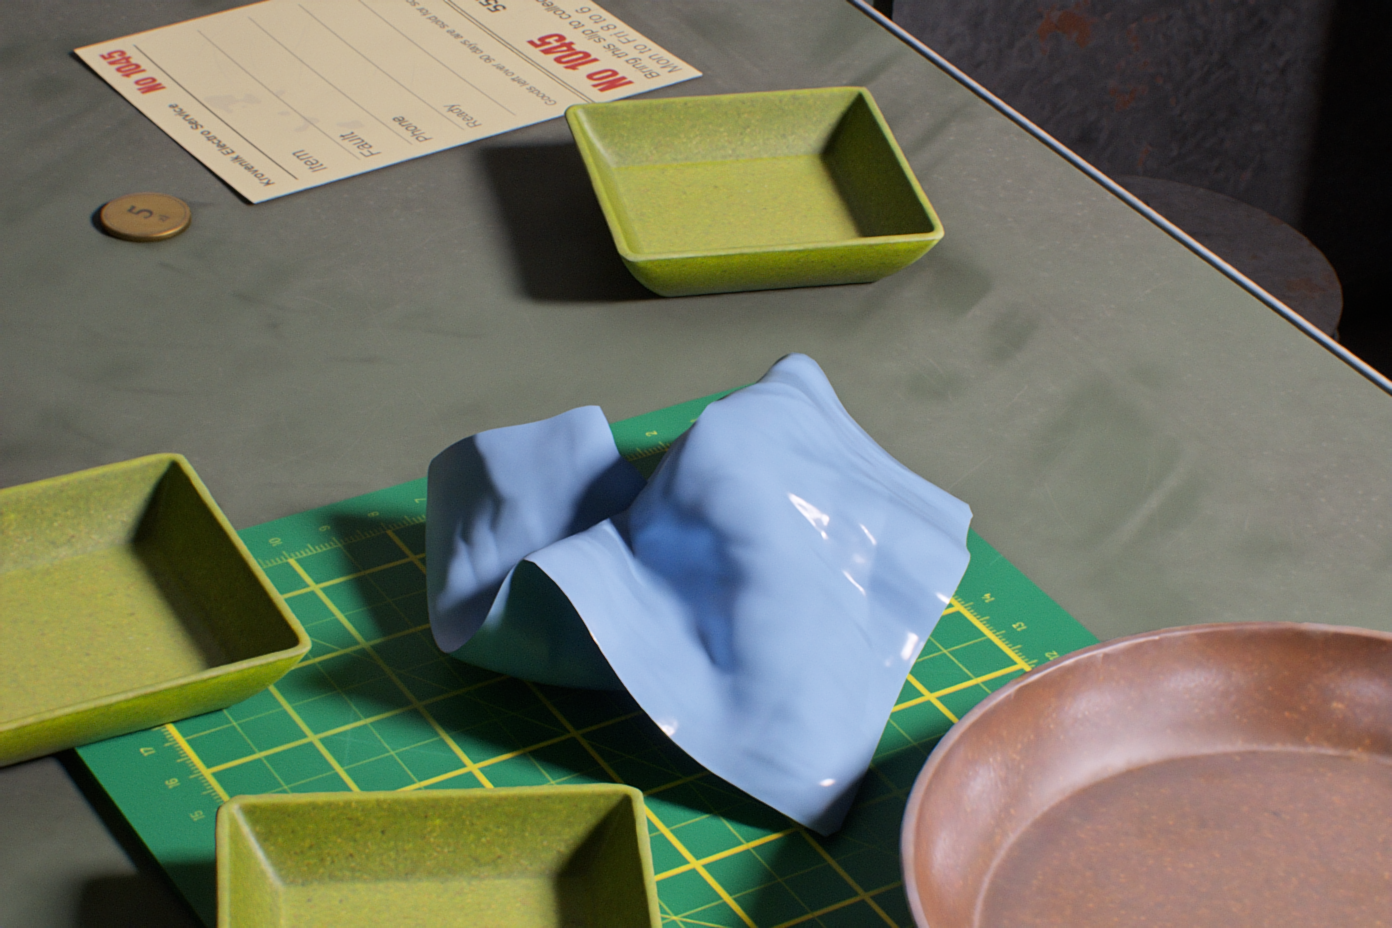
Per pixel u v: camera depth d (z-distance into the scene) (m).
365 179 1.017
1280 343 0.964
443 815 0.753
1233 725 0.803
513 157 1.031
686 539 0.816
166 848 0.768
